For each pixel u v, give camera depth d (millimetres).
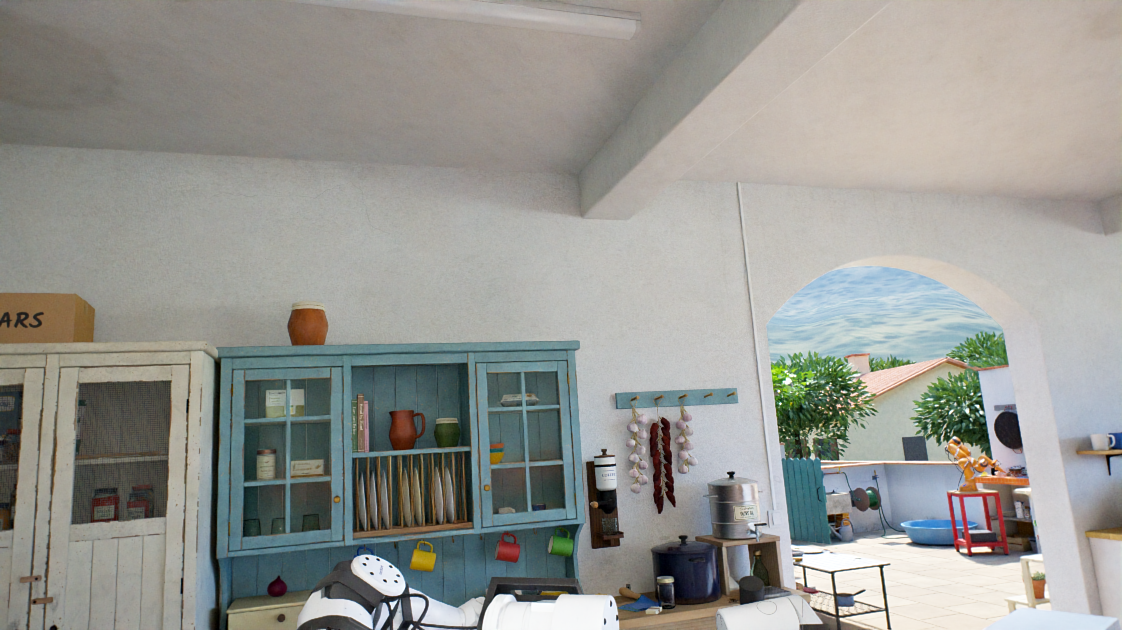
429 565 2921
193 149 3137
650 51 2570
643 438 3468
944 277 4483
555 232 3606
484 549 3201
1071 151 3814
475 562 3174
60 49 2338
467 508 3122
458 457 3174
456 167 3517
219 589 2893
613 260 3669
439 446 3105
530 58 2568
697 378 3678
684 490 3543
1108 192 4575
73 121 2821
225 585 2771
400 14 2263
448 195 3482
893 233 4220
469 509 3073
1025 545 8526
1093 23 2566
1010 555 8328
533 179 3627
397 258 3353
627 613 2990
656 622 2920
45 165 3003
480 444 3017
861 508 10692
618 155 3172
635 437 3480
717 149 3494
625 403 3519
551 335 3498
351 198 3345
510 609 647
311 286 3218
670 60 2640
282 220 3237
